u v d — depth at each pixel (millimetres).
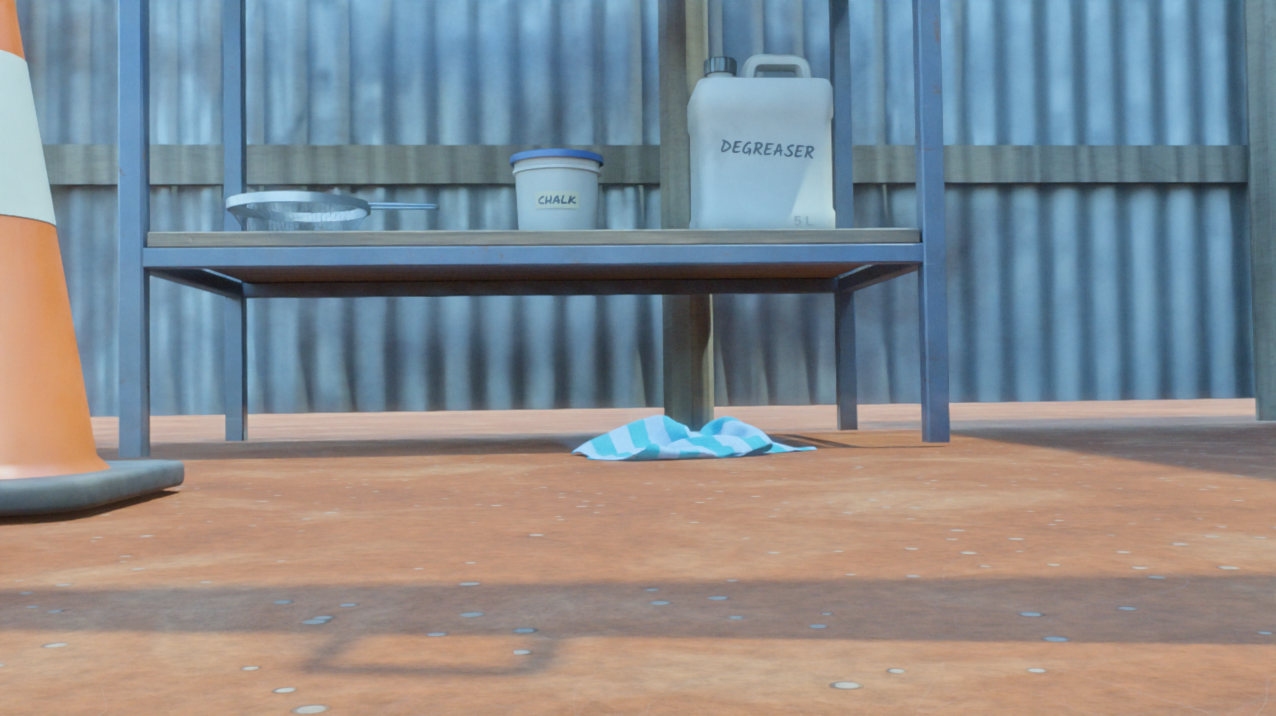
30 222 863
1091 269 2238
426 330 2128
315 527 713
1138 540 600
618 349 2166
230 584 503
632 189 2163
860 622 402
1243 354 2249
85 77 2103
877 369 2185
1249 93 2184
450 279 1936
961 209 2208
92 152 2071
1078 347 2214
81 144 2071
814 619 409
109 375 2094
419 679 331
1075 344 2215
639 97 2176
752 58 1739
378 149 2108
